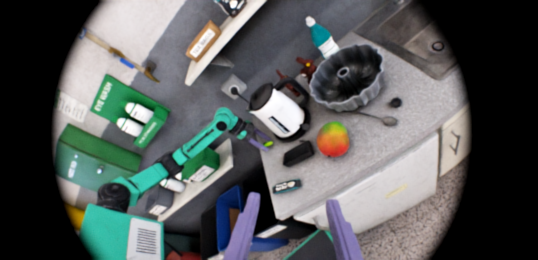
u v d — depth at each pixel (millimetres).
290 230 1196
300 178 648
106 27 615
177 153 698
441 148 640
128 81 788
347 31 821
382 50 644
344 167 558
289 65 894
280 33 781
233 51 799
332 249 1039
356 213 788
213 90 911
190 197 1152
